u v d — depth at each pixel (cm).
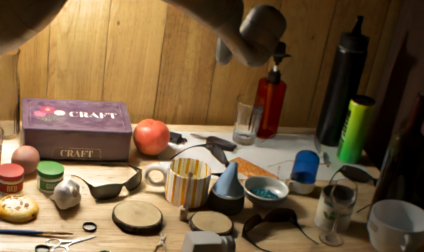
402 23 211.0
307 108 225.5
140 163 201.2
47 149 196.3
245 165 202.1
